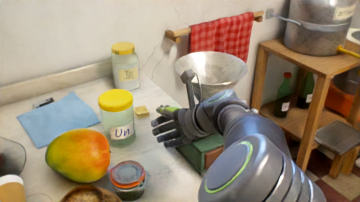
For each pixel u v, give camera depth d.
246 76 1.690
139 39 1.245
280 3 1.578
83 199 0.584
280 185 0.269
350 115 1.706
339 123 1.700
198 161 0.782
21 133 0.934
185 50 1.392
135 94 1.111
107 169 0.724
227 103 0.536
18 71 1.055
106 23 1.144
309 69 1.397
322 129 1.653
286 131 1.683
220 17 1.414
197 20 1.354
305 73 1.886
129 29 1.203
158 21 1.255
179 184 0.769
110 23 1.152
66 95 1.108
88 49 1.151
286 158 0.293
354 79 1.814
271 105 1.868
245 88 1.731
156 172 0.803
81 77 1.162
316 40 1.437
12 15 0.972
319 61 1.434
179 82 1.457
